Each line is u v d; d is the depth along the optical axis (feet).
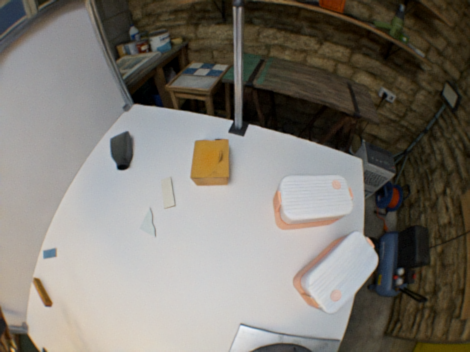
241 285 1.279
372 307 3.004
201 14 3.235
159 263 1.354
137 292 1.210
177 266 1.349
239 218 1.562
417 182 3.528
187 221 1.548
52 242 1.337
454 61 1.232
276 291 1.246
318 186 1.316
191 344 1.013
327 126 5.086
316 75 3.277
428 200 2.946
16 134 0.810
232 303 1.205
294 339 0.990
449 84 1.576
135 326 1.047
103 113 2.001
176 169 1.821
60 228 1.437
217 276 1.316
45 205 1.365
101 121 2.016
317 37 3.003
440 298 1.404
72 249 1.336
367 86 3.413
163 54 3.402
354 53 2.937
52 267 1.186
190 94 3.611
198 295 1.234
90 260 1.306
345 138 5.142
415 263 2.045
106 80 1.819
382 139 4.495
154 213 1.581
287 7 2.603
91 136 1.925
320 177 1.359
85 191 1.690
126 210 1.589
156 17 3.400
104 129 2.120
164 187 1.695
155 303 1.177
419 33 1.520
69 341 0.775
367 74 3.200
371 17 1.986
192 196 1.669
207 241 1.461
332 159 1.876
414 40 1.742
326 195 1.277
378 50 2.513
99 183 1.744
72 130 1.585
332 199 1.258
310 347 0.936
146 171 1.815
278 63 3.501
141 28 3.726
